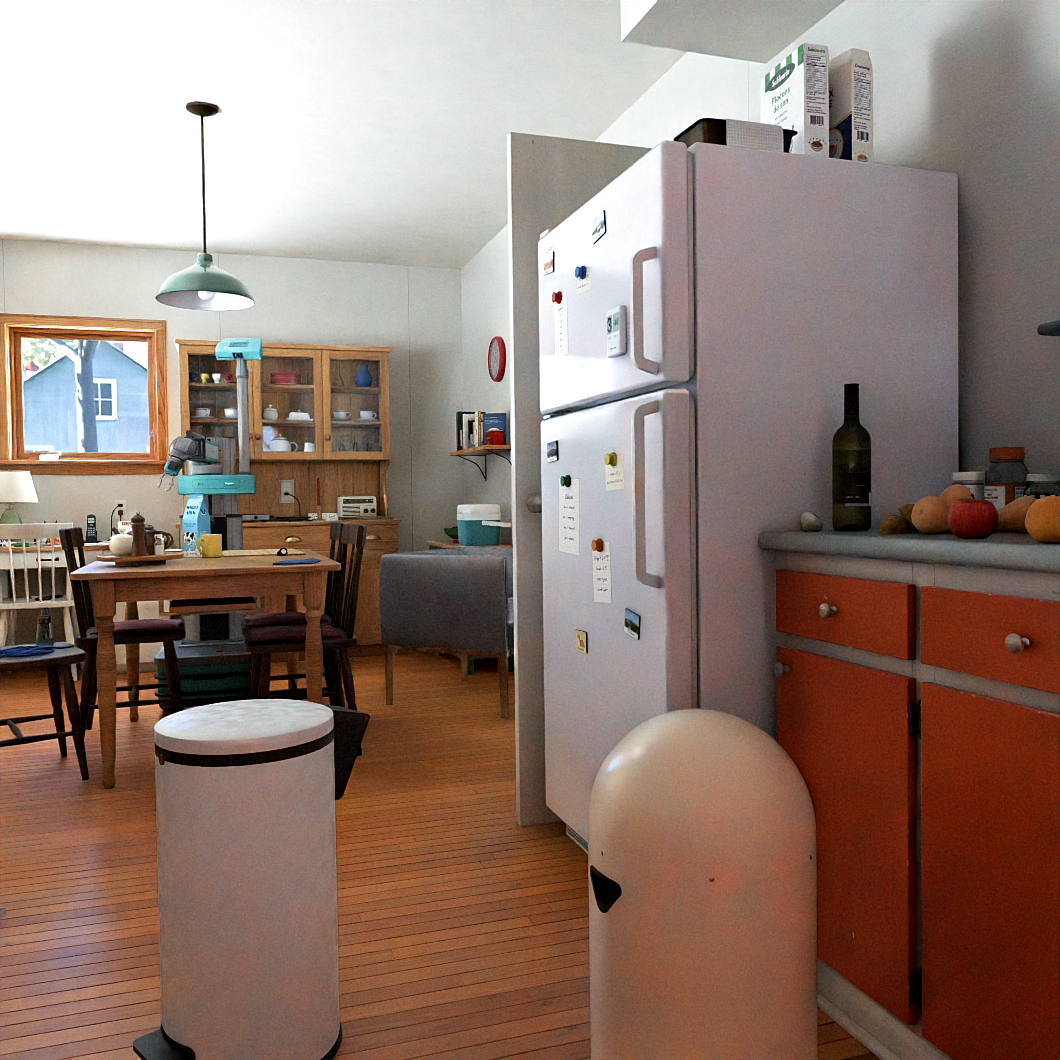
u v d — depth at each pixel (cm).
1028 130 196.5
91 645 370.6
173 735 153.4
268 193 480.9
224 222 529.4
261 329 602.7
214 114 378.7
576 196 276.6
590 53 334.7
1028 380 197.8
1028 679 130.4
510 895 229.6
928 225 205.9
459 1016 176.0
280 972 154.0
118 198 485.5
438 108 379.7
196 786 151.1
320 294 614.0
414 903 225.8
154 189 472.4
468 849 260.3
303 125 394.9
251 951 152.0
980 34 208.1
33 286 560.9
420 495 637.6
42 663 321.1
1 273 555.4
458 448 582.0
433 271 637.4
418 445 636.5
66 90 358.5
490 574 414.3
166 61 336.2
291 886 155.1
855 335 200.5
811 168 196.2
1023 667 131.1
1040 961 129.4
